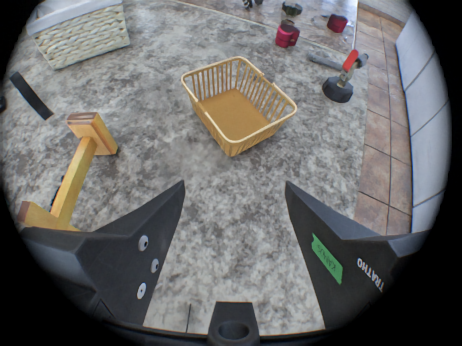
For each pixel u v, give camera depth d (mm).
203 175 329
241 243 274
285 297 237
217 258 261
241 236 279
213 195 311
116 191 303
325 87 460
